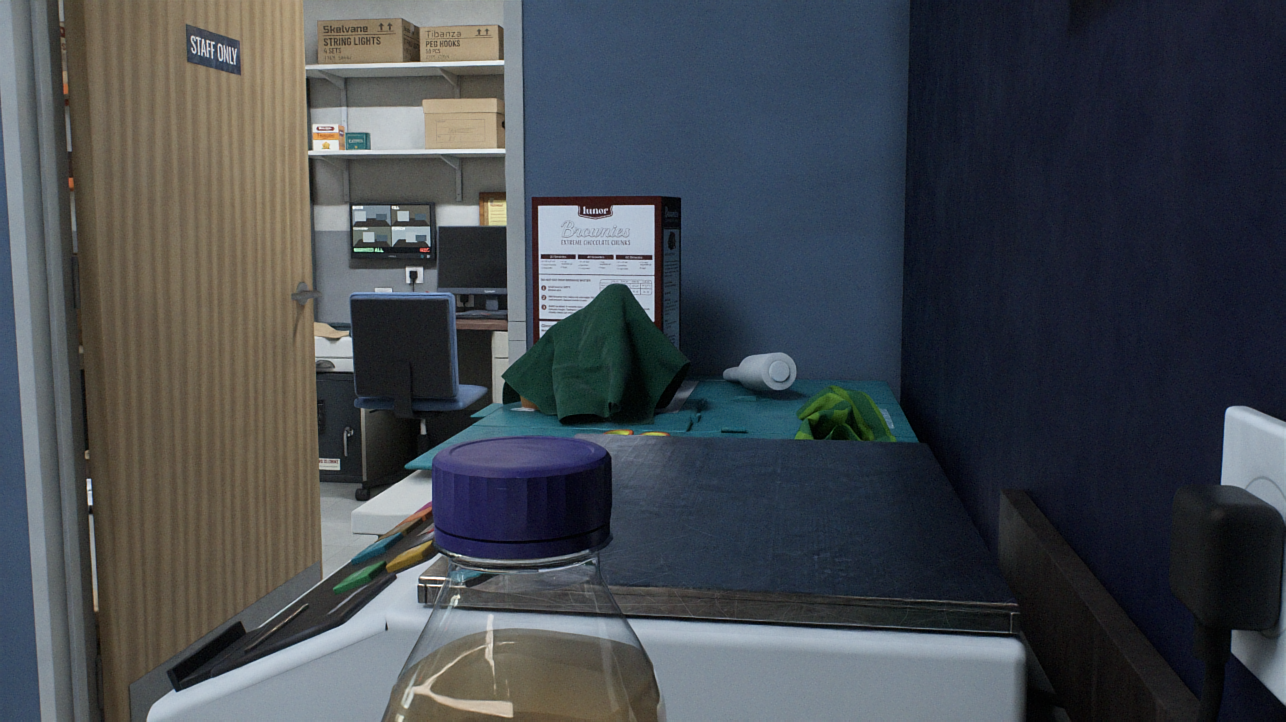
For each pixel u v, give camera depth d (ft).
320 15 16.946
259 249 8.739
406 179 17.040
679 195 5.836
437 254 16.801
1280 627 1.091
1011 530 2.381
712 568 1.551
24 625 6.696
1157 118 1.619
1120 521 1.774
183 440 7.742
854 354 5.797
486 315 15.846
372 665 1.522
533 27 5.848
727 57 5.721
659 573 1.529
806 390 5.263
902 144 5.643
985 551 1.632
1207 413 1.401
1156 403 1.603
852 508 1.882
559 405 4.360
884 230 5.704
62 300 6.661
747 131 5.748
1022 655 1.399
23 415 6.524
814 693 1.436
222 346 8.224
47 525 6.616
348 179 17.137
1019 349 2.623
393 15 16.782
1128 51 1.770
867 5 5.592
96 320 6.848
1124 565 1.749
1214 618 1.091
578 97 5.855
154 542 7.424
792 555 1.613
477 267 16.704
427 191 17.013
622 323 4.412
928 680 1.412
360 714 1.533
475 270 16.708
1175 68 1.543
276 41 8.952
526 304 6.022
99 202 6.801
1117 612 1.713
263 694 1.551
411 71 16.297
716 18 5.707
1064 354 2.171
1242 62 1.306
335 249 17.332
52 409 6.645
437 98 16.828
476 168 16.862
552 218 5.104
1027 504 2.381
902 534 1.722
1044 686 1.985
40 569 6.622
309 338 9.618
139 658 7.282
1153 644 1.600
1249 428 1.177
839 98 5.663
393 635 1.512
